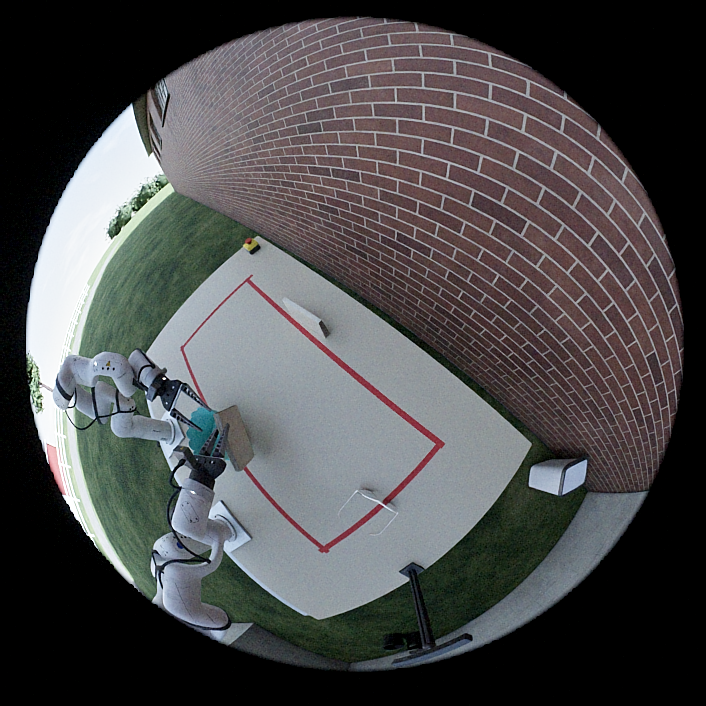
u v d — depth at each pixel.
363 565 0.373
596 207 0.146
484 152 0.310
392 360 0.645
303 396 0.627
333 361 0.664
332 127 0.519
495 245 0.549
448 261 0.783
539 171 0.230
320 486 0.508
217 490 0.503
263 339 0.729
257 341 0.728
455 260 0.749
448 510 0.430
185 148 1.399
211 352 0.736
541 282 0.487
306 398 0.624
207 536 0.211
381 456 0.531
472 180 0.421
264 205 1.573
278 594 0.293
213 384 0.676
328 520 0.458
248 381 0.667
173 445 0.565
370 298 1.627
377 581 0.334
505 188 0.361
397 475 0.502
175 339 0.802
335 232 1.223
